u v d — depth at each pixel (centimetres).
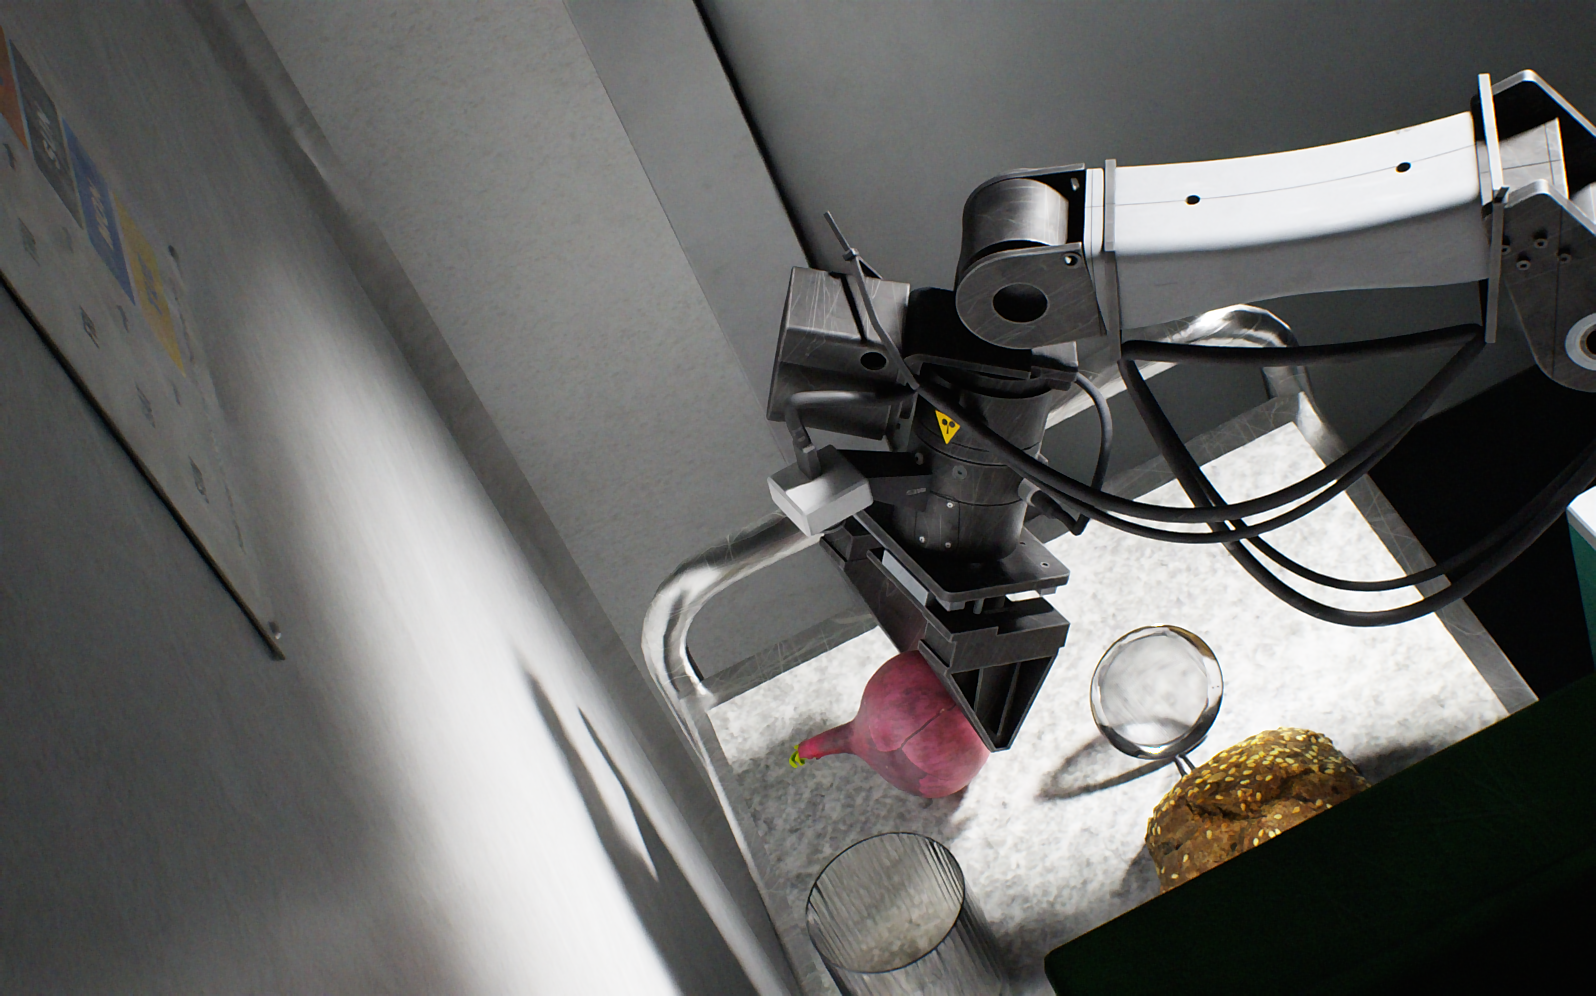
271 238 121.1
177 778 61.5
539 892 105.3
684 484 166.6
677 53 146.4
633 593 171.0
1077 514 149.6
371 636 96.1
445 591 120.8
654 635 146.9
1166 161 169.4
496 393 157.5
